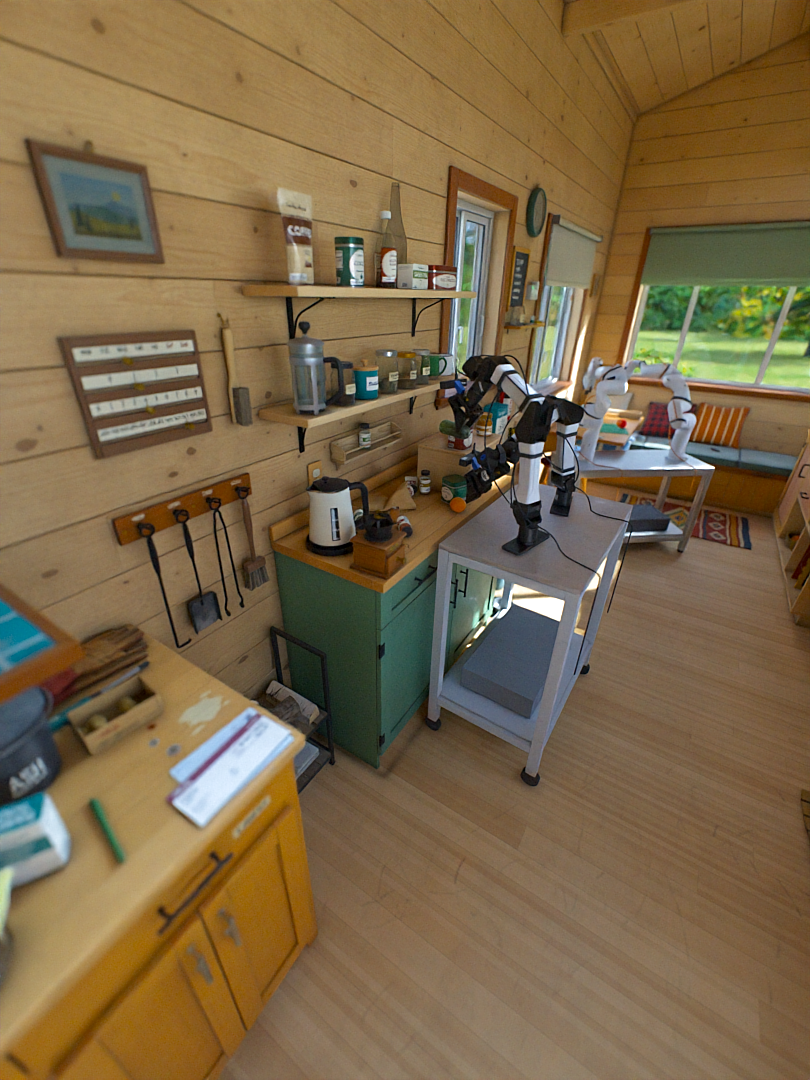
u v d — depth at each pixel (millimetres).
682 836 1598
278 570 1631
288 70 1169
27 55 773
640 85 3349
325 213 1392
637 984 1251
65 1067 650
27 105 790
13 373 872
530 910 1397
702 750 1904
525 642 1999
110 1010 702
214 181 1089
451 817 1641
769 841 1588
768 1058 1133
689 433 3104
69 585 1063
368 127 1442
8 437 893
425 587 1660
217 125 1060
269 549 1585
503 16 1890
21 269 841
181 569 1307
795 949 1325
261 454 1439
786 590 2838
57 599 1049
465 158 1933
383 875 1474
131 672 1036
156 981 758
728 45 3115
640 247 4155
